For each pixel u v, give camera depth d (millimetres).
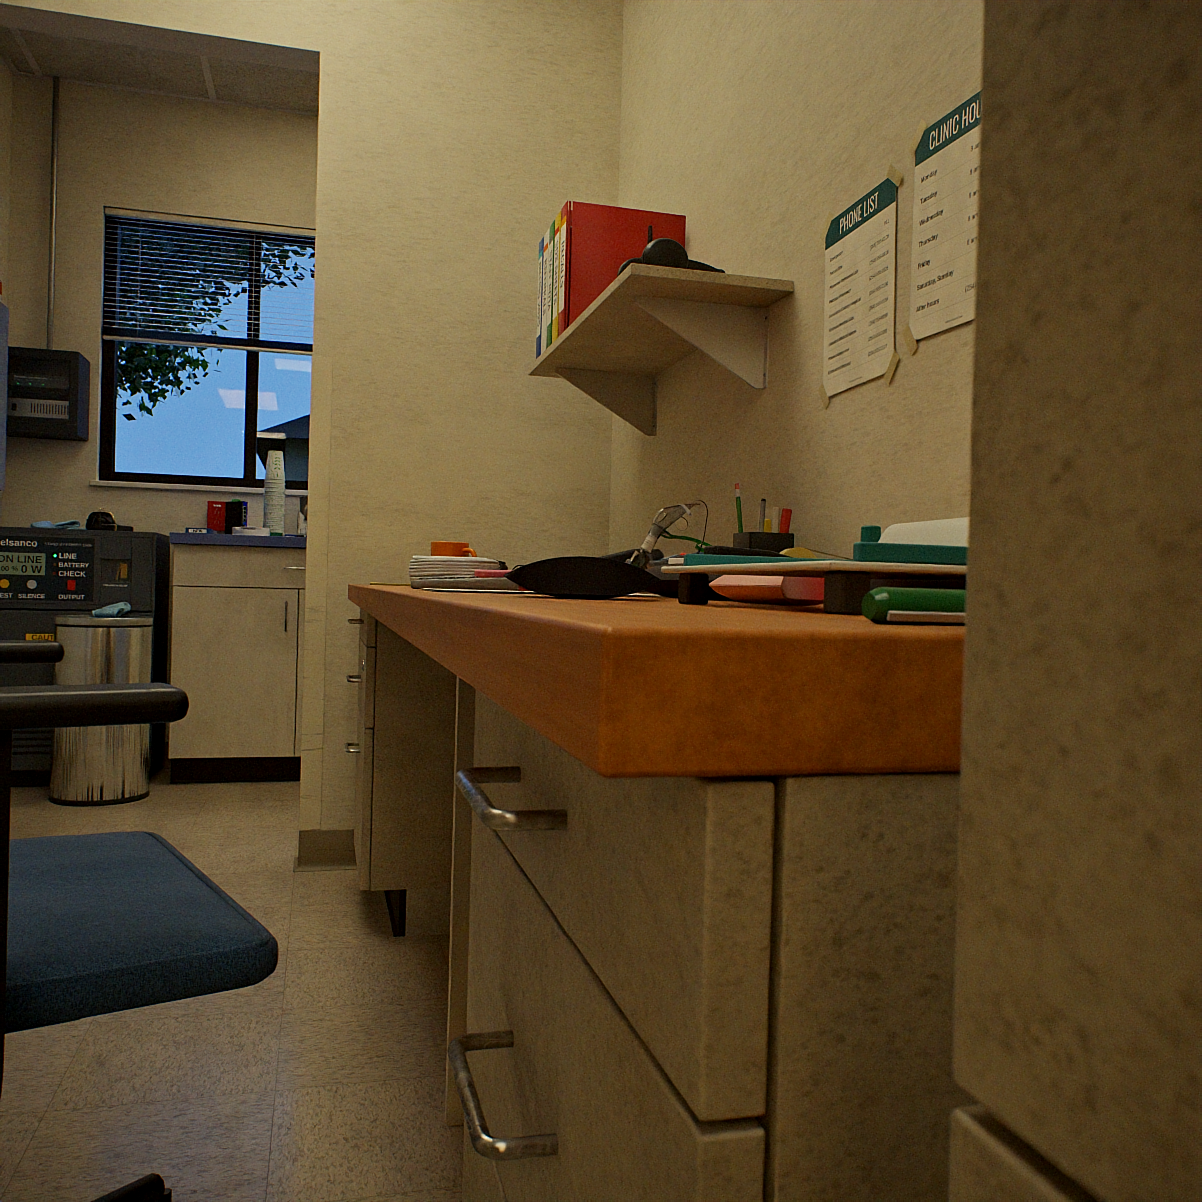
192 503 4174
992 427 162
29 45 3779
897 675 284
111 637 3457
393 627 998
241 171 4206
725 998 276
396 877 2255
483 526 2864
